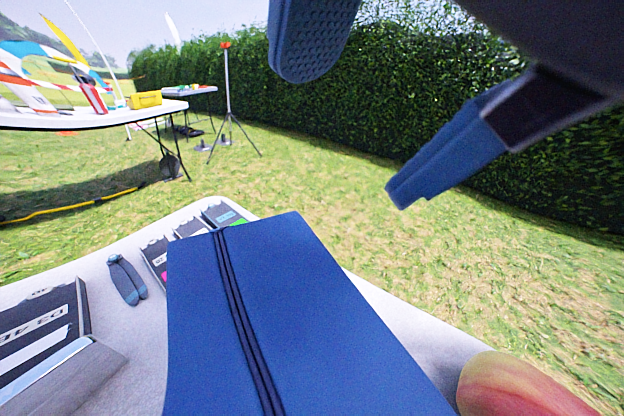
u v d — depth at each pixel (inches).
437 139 1.97
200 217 14.96
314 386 2.59
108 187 71.42
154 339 7.65
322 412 2.32
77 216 55.91
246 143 114.40
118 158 96.08
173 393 2.40
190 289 3.80
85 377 5.94
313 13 2.70
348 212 66.76
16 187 67.87
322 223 61.72
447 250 54.15
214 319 3.35
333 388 2.57
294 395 2.47
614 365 32.97
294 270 4.43
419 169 2.30
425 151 2.15
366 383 2.64
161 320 8.39
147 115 54.12
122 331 7.75
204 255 4.57
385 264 49.97
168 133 132.55
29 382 5.16
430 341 8.34
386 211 68.28
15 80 39.33
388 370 2.80
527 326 35.22
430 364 7.49
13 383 5.19
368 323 3.52
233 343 3.05
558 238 59.87
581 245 57.67
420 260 51.13
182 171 84.54
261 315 3.52
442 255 52.04
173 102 65.59
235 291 3.91
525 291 42.25
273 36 2.95
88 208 59.20
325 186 79.29
